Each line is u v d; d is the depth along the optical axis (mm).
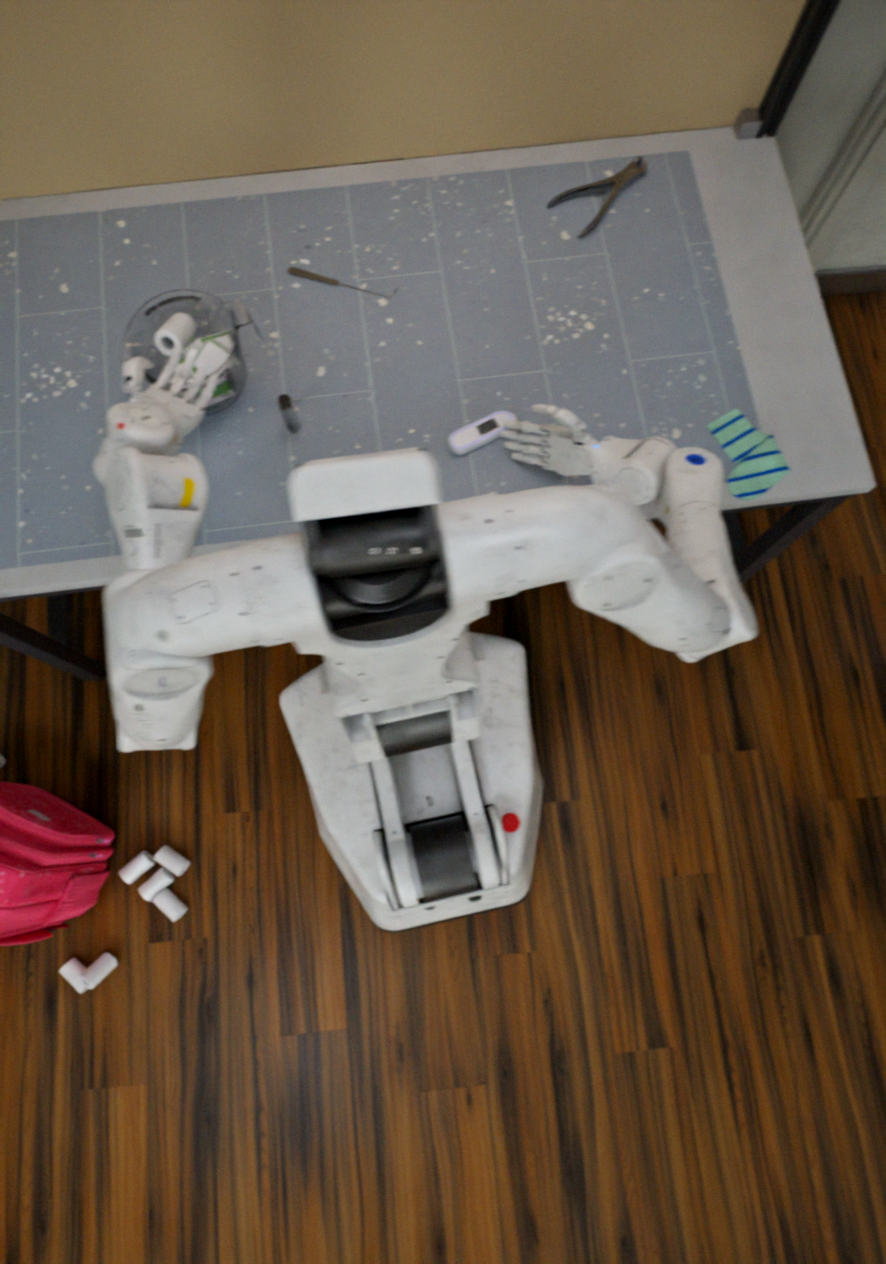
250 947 1796
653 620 770
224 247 1403
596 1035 1759
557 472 1242
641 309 1381
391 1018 1763
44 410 1322
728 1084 1737
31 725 1914
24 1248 1649
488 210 1428
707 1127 1716
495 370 1349
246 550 661
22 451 1304
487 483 1298
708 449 1317
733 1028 1765
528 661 1965
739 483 1299
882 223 1980
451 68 1294
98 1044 1744
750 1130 1716
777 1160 1702
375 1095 1725
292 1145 1700
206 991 1773
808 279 1400
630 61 1324
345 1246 1655
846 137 1767
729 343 1366
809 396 1343
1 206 1421
